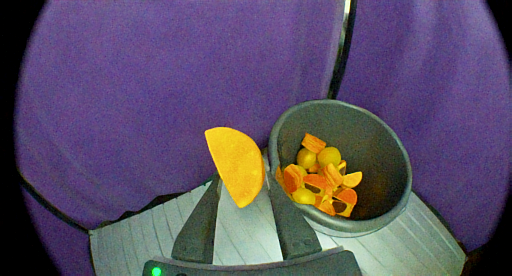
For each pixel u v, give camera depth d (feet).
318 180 1.219
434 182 1.000
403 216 1.084
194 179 1.433
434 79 0.831
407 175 0.712
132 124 0.781
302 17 1.078
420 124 1.113
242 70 1.093
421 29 0.735
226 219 1.263
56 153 0.354
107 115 0.653
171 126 0.989
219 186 0.399
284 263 0.194
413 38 0.855
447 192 0.814
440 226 0.762
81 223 0.588
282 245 0.229
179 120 1.019
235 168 0.402
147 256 0.821
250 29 0.924
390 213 0.548
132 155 0.922
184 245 0.197
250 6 0.813
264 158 1.820
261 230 1.197
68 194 0.480
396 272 0.633
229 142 0.412
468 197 0.487
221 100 1.194
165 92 0.838
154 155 1.005
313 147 1.350
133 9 0.428
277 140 0.998
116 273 0.507
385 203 0.747
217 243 1.077
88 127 0.570
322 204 1.118
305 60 1.455
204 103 1.138
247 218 1.283
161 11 0.551
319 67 1.577
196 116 1.137
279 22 1.035
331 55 1.601
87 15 0.248
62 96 0.322
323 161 1.288
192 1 0.644
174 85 0.866
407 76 1.108
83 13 0.220
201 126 1.226
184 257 0.175
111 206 0.935
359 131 1.318
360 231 0.535
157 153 1.005
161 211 1.229
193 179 1.422
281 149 1.172
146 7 0.473
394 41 1.069
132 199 1.069
